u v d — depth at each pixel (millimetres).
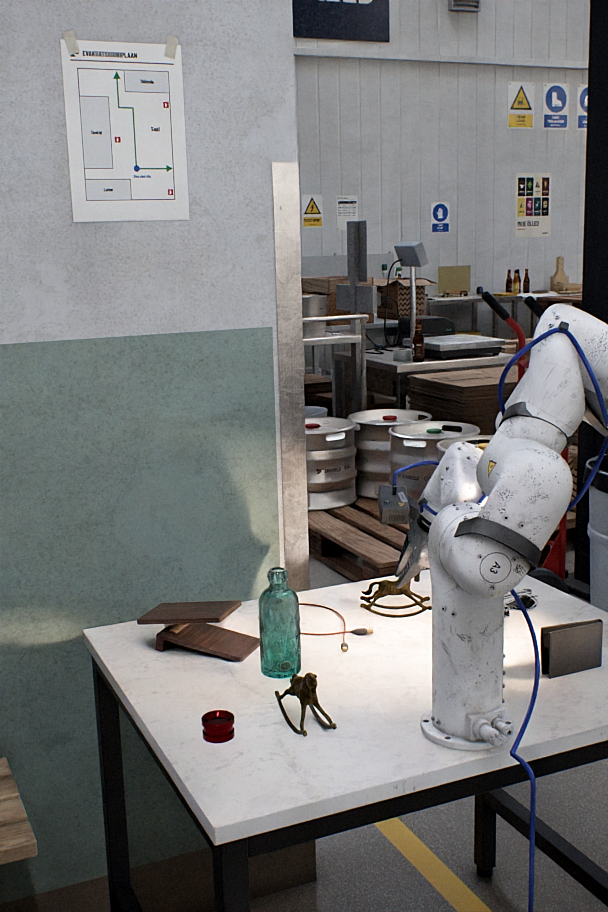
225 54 1859
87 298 1836
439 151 9522
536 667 1375
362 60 9056
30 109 1741
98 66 1772
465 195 9716
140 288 1872
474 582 1257
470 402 4956
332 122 9045
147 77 1809
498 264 10001
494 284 10023
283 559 2090
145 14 1790
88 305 1839
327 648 1714
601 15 3600
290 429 2042
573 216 10257
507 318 3726
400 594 1849
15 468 1838
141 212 1847
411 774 1308
